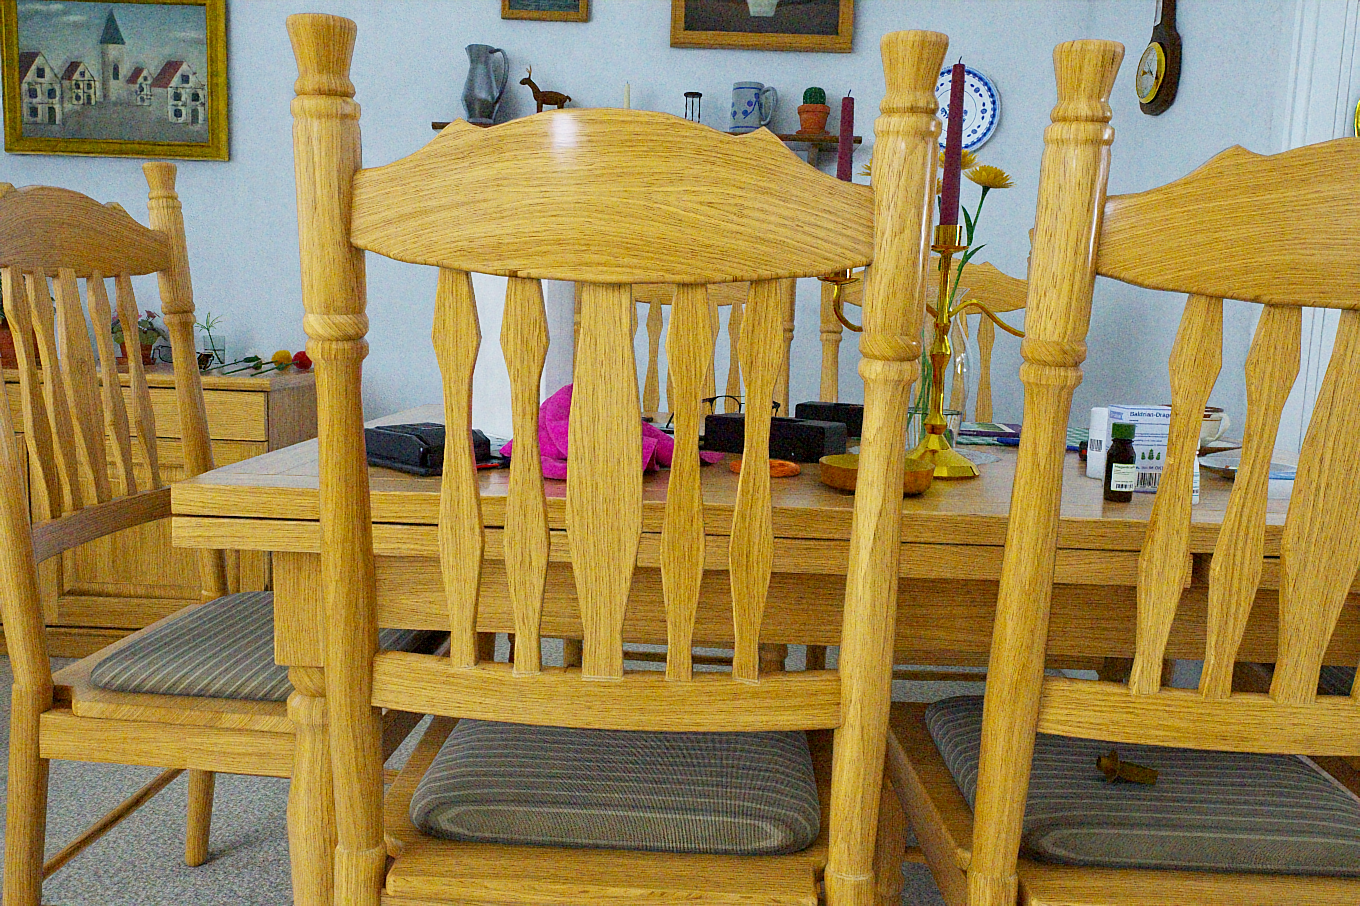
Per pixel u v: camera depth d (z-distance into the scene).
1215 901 0.877
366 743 0.853
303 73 0.732
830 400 2.080
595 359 0.749
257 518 0.980
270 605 1.515
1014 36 2.869
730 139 0.715
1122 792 1.000
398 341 3.001
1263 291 0.728
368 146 2.934
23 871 1.252
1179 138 2.271
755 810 0.947
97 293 1.446
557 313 1.285
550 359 1.288
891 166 0.727
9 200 1.264
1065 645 1.067
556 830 0.923
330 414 0.788
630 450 0.766
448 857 0.903
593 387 0.754
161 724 1.219
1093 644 1.066
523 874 0.880
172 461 2.573
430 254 0.739
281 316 2.997
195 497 0.972
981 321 2.120
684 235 0.720
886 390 0.767
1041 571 0.805
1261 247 0.725
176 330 1.589
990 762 0.850
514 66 2.900
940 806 1.032
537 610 0.804
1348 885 0.910
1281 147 1.834
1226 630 0.801
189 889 1.638
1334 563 0.782
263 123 2.930
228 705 1.224
